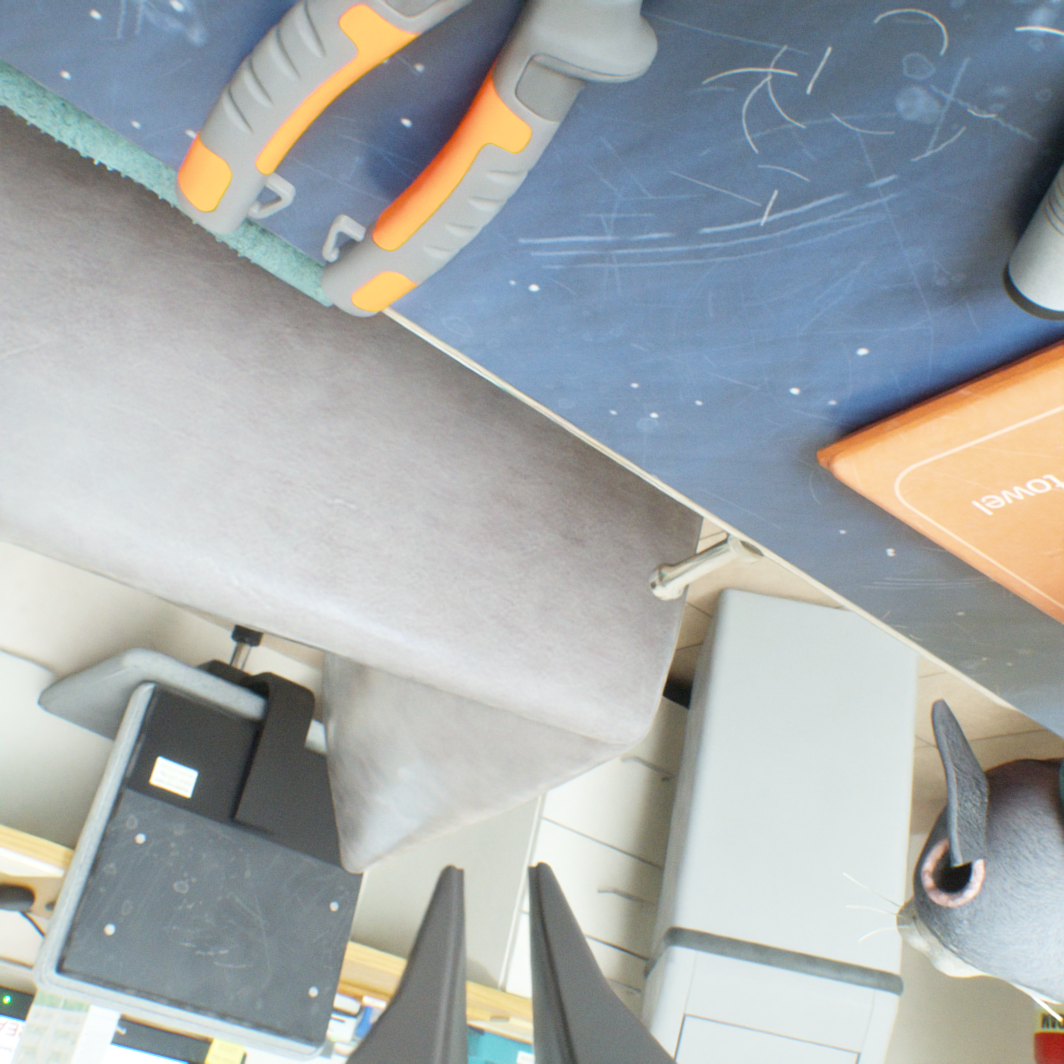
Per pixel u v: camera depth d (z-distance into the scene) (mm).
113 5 294
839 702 2018
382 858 1246
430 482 779
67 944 1528
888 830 1916
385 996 2158
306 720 1829
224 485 727
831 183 296
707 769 1960
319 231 351
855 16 255
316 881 1771
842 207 302
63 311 722
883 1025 1794
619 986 2156
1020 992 2508
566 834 2223
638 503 841
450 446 794
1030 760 430
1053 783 411
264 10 286
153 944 1589
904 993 2714
